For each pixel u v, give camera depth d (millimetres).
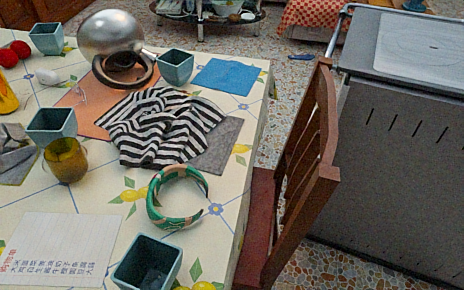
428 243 1184
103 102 933
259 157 1819
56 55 1126
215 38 2839
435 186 1006
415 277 1332
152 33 2889
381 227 1227
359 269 1361
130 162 758
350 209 1230
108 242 621
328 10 2443
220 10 2657
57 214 663
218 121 858
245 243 935
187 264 594
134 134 779
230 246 622
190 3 2731
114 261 595
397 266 1338
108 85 925
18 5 2535
